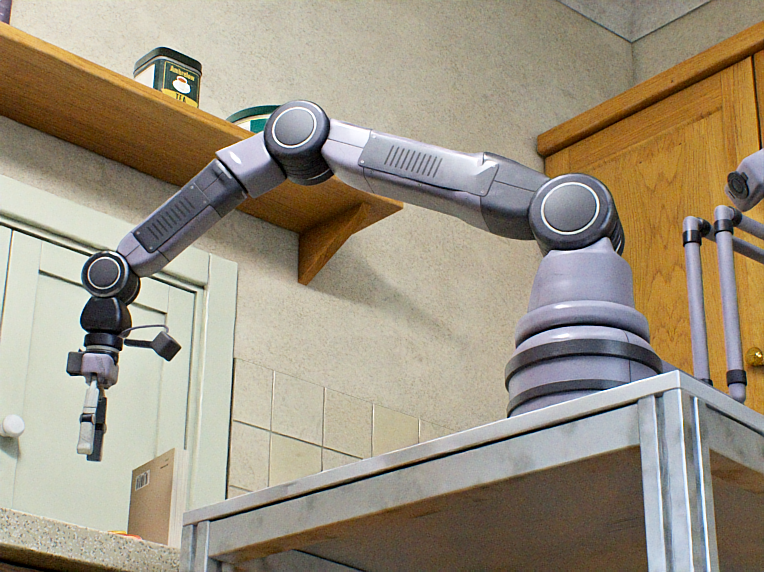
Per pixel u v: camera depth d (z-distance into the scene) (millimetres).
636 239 3225
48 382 2512
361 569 1820
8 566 1696
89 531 1728
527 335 1769
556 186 1835
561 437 1396
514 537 1705
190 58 2702
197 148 2678
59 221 2588
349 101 3157
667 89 3258
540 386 1708
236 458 2686
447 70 3389
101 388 1975
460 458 1464
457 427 3072
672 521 1292
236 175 1978
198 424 2648
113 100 2549
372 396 2949
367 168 1930
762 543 1711
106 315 1957
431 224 3204
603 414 1374
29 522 1684
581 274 1770
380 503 1512
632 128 3325
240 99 2962
